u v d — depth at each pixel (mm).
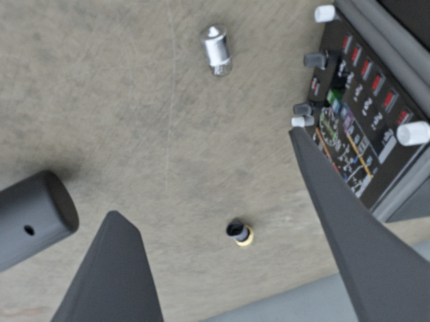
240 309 875
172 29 164
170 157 256
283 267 587
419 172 127
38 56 165
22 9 144
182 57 179
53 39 159
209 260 491
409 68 117
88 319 65
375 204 142
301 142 58
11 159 231
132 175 270
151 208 324
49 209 211
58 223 215
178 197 313
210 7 157
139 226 356
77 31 157
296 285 740
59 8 146
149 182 283
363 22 139
